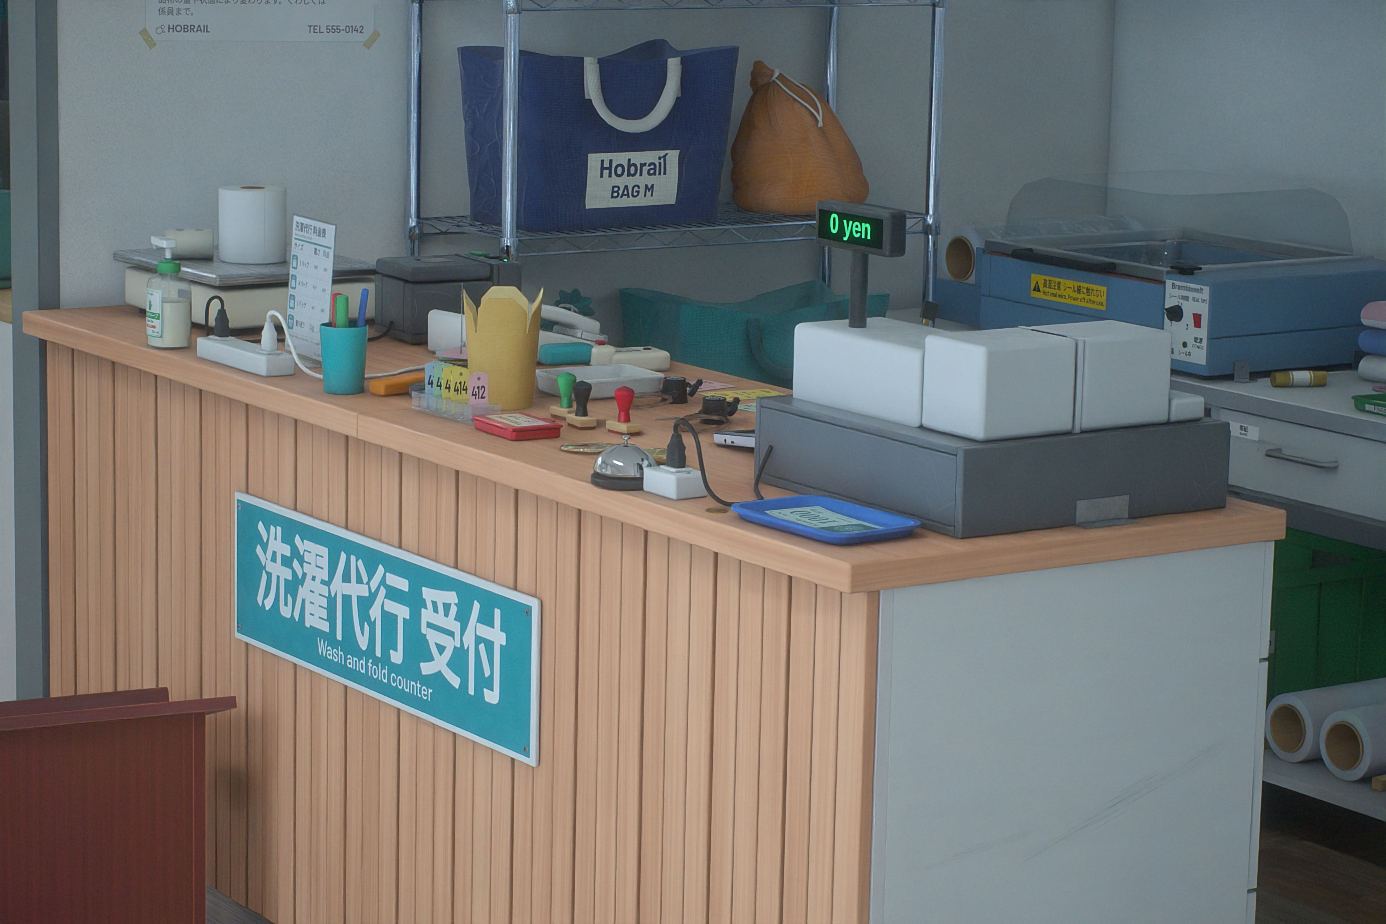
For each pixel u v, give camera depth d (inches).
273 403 198.34
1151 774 167.60
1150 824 168.08
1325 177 255.76
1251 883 172.56
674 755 170.26
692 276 254.99
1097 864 166.58
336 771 198.81
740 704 165.28
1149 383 166.27
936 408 163.52
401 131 239.80
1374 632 248.61
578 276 249.56
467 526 184.85
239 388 201.63
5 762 196.11
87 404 222.40
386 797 194.24
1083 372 164.00
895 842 159.47
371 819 195.99
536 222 233.58
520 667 180.69
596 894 177.15
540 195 233.17
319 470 197.71
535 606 179.03
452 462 182.46
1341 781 230.25
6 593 238.61
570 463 177.03
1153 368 166.26
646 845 173.08
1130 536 163.67
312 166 236.45
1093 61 272.68
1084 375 164.02
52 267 227.03
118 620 221.35
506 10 227.14
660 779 171.56
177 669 214.80
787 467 170.94
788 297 256.13
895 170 263.70
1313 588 244.59
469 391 187.65
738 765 165.82
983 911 163.07
